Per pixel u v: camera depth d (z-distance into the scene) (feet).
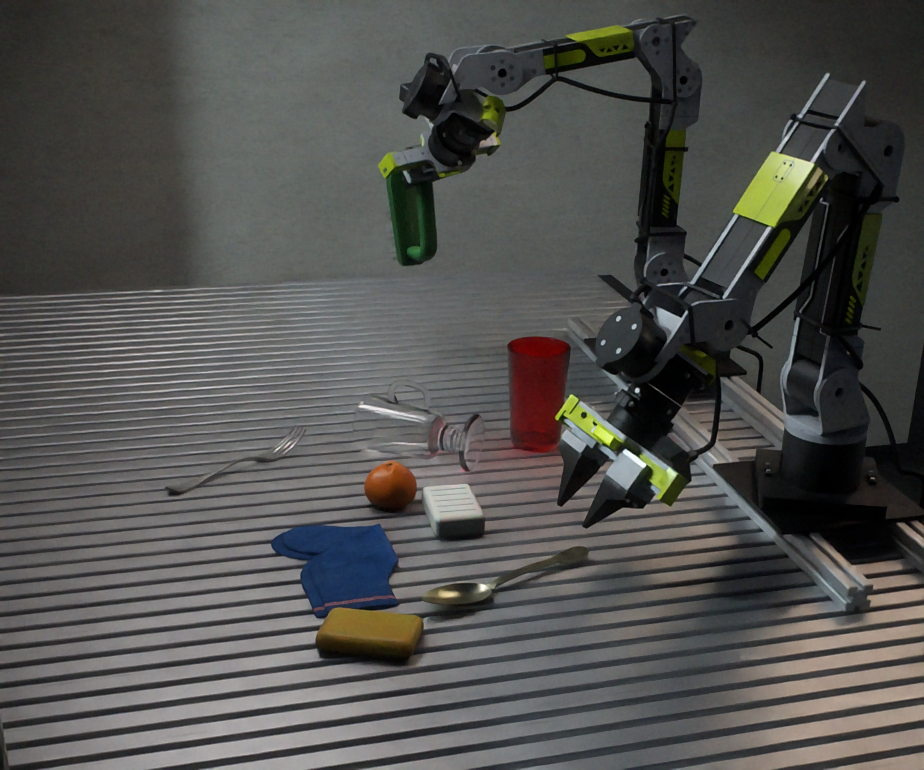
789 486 5.016
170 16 8.569
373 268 9.691
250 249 9.355
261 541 4.807
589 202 9.998
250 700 3.890
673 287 4.523
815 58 10.080
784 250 4.432
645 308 4.339
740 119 10.098
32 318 6.958
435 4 9.051
